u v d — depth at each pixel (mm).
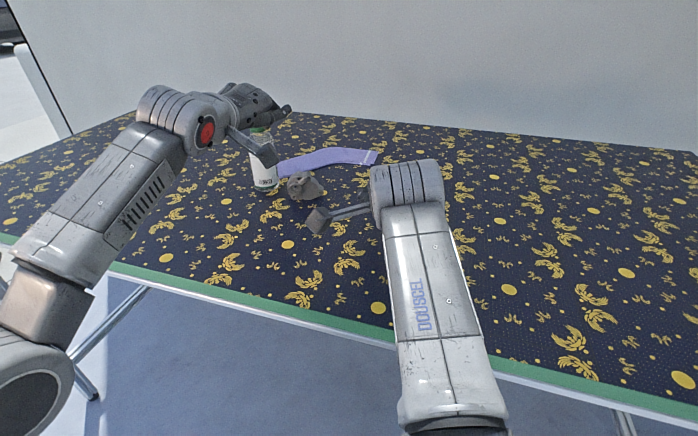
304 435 1079
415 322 225
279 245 581
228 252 567
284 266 539
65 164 834
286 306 481
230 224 630
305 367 1266
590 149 895
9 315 290
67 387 299
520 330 441
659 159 845
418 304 232
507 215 651
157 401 1166
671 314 461
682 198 698
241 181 762
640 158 850
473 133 988
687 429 1089
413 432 195
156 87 375
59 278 286
